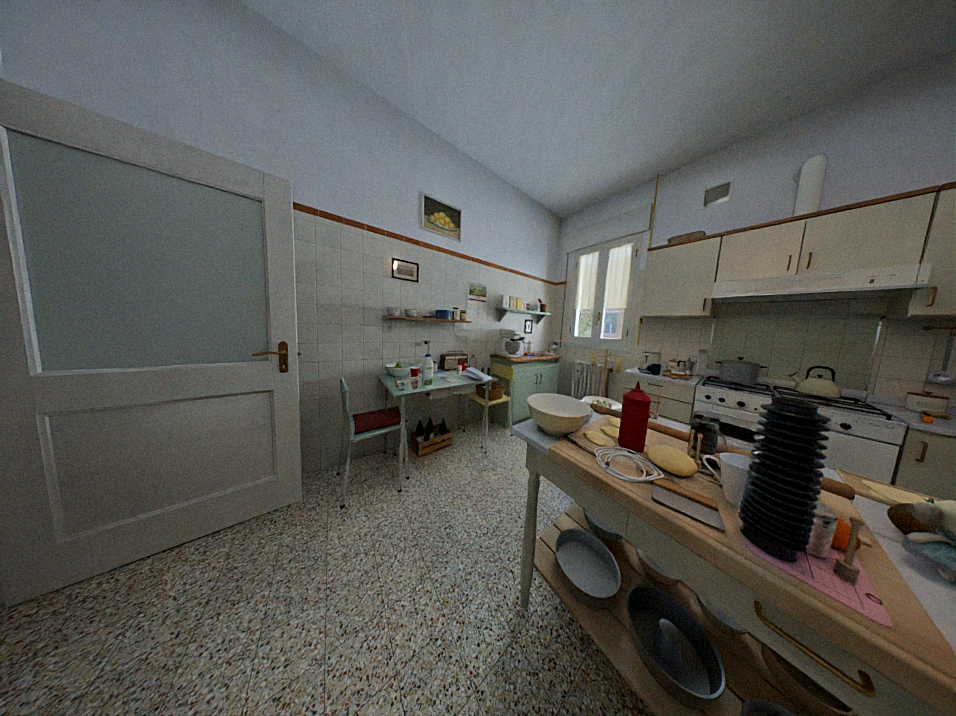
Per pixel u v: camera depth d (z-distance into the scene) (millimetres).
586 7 1142
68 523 880
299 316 1486
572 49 1316
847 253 1320
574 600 759
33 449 815
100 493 916
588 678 729
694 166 2100
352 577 977
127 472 952
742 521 403
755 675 612
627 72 1417
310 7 1198
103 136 837
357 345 1731
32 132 757
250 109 1251
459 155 2123
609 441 716
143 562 990
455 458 1881
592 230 2869
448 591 945
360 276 1693
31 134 759
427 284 2053
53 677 674
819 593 322
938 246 1122
